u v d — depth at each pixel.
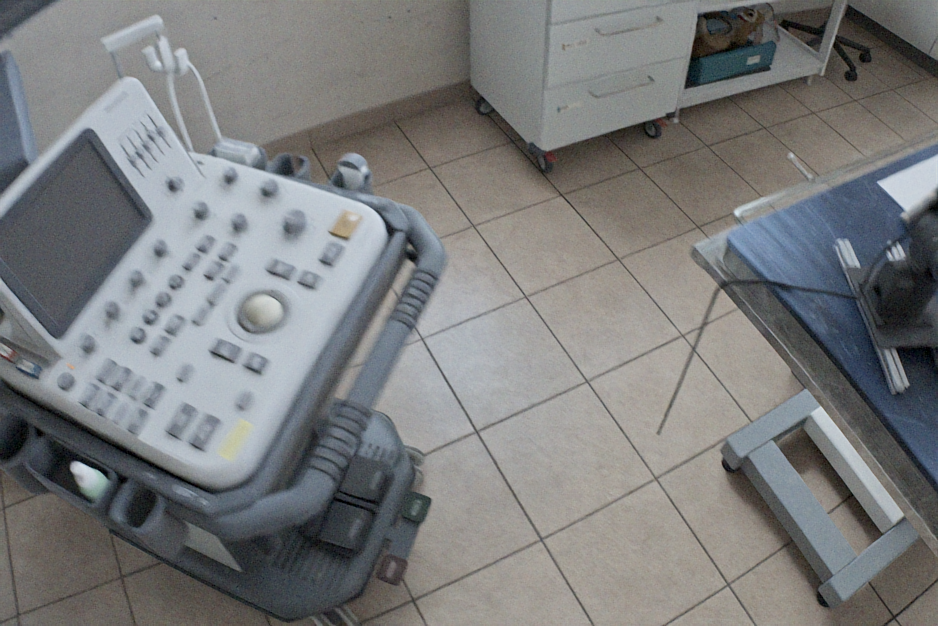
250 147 1.058
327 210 0.950
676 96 2.117
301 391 0.834
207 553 1.243
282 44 1.956
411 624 1.342
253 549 1.201
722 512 1.468
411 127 2.334
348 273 0.890
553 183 2.141
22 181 0.709
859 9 2.821
